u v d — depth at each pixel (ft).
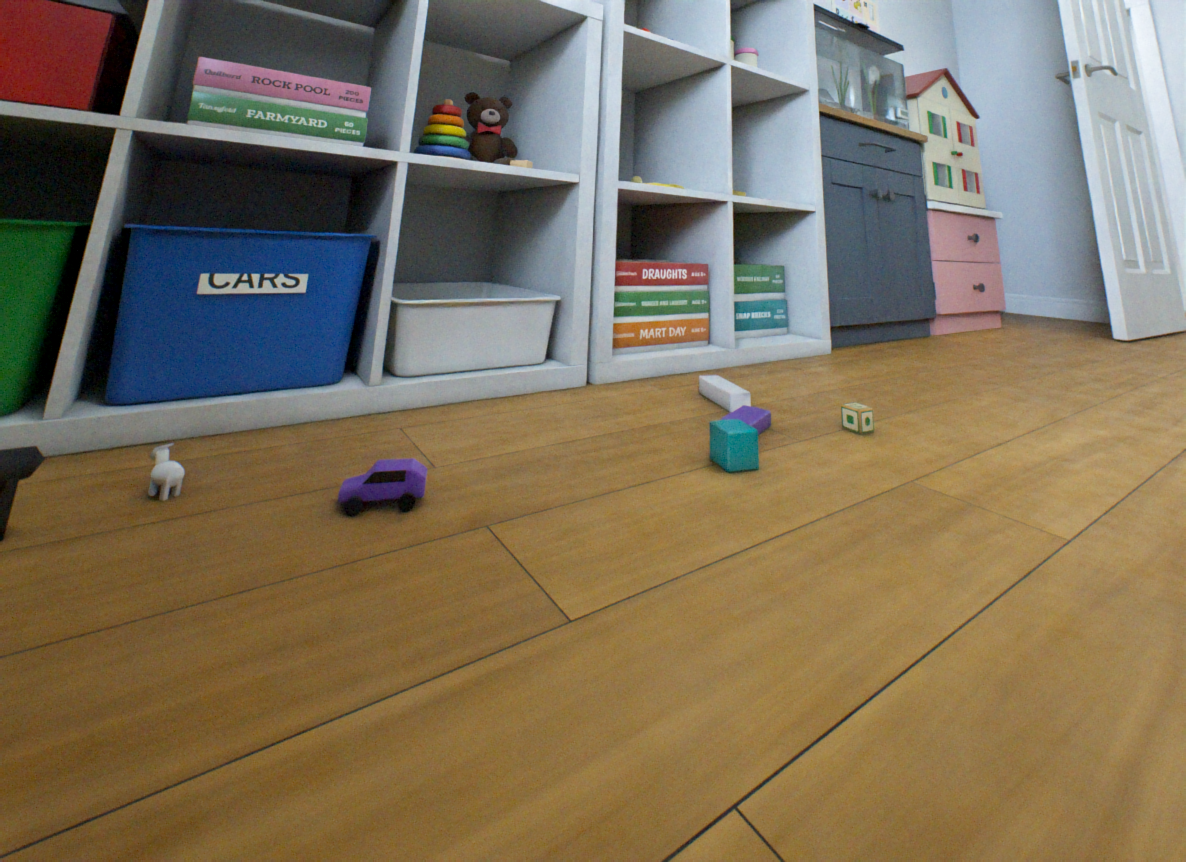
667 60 4.538
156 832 0.777
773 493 1.951
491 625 1.222
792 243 5.062
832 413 2.958
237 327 2.423
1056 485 2.134
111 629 1.159
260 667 1.076
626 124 5.537
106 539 1.485
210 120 2.498
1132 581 1.506
